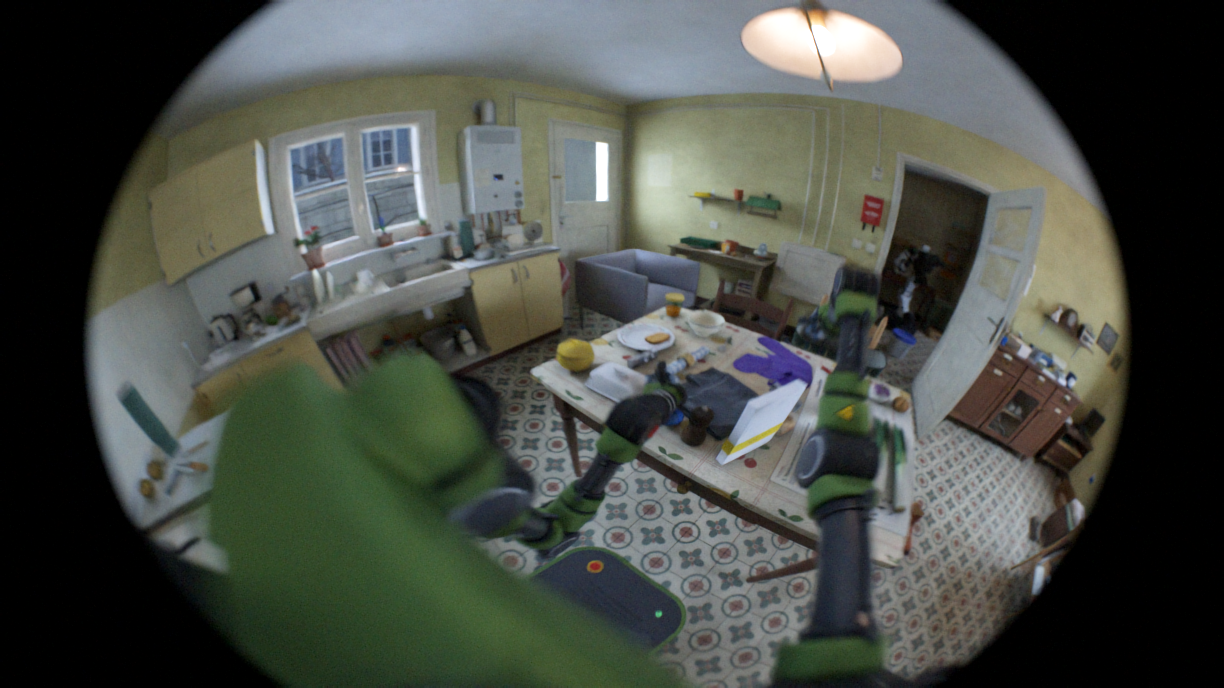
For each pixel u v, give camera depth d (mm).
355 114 841
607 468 461
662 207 2710
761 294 2408
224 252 535
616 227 3083
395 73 788
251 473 54
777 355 902
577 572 639
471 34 615
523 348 2246
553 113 1816
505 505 218
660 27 685
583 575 630
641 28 711
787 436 589
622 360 889
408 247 1660
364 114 885
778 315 1093
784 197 1865
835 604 102
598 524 1007
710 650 437
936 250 2287
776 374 800
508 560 821
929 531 581
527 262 1847
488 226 2045
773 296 2386
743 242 2339
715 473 518
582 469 1274
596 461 472
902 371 1857
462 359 1906
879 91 659
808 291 1985
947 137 582
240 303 729
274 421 86
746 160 1889
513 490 220
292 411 95
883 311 2827
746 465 528
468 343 1876
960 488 696
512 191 1809
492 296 1772
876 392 641
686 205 2523
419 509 91
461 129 1431
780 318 1088
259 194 579
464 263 1662
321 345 1051
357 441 109
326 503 59
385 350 1838
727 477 506
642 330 1047
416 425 139
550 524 412
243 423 76
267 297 990
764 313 1144
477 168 1528
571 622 58
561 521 452
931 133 669
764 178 1885
